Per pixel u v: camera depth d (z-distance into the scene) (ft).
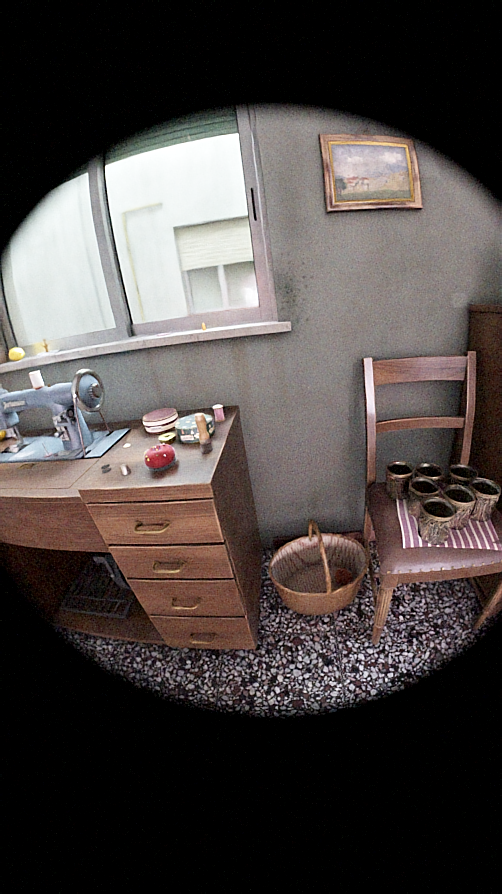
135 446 2.373
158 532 1.815
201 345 3.059
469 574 2.122
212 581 2.146
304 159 2.344
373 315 2.904
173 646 2.638
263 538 4.158
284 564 3.576
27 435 3.115
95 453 2.438
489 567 2.075
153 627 2.894
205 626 2.431
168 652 2.809
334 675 2.450
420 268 2.703
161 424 2.553
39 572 2.936
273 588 3.555
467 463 2.969
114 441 2.648
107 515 1.898
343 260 2.703
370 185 2.405
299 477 3.714
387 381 2.990
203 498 1.835
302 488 3.783
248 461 3.630
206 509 1.847
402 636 2.723
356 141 2.222
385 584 2.219
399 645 2.633
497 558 2.010
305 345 3.041
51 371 3.193
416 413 3.329
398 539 2.295
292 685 2.402
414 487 2.588
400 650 2.576
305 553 3.719
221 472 2.108
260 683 2.450
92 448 2.546
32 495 1.875
